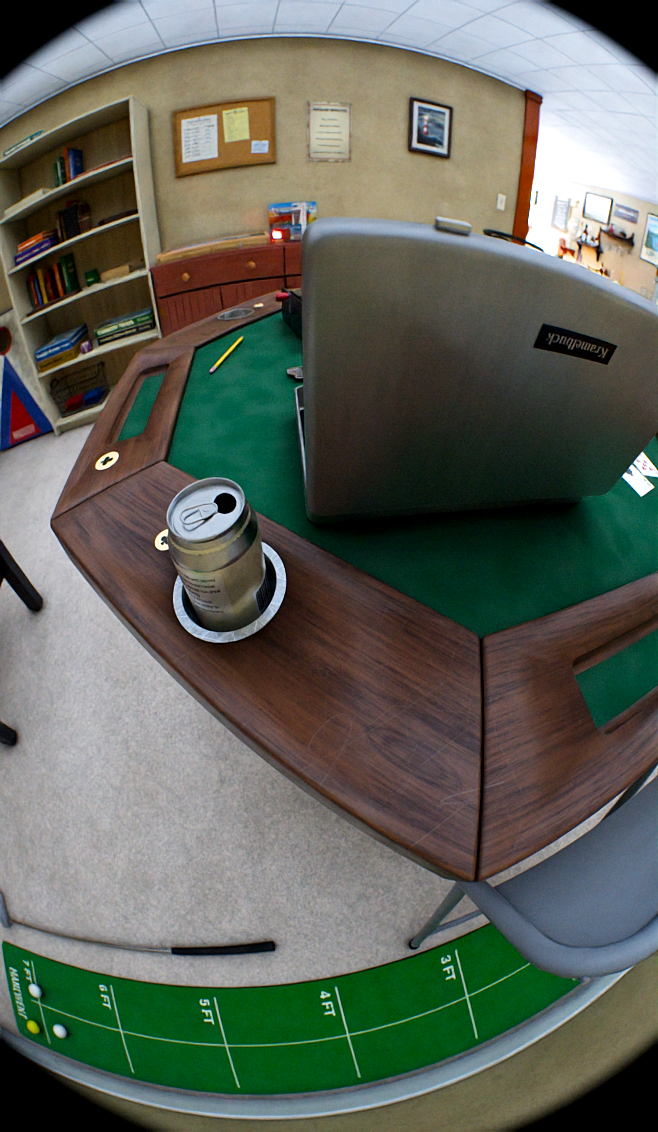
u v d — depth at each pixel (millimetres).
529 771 193
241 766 876
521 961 511
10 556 965
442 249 124
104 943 507
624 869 174
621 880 164
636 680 238
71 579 1238
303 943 599
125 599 273
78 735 876
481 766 203
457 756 204
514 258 126
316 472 244
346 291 140
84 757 838
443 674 239
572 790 181
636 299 137
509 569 308
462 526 340
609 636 250
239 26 646
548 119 1377
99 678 1000
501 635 256
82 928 525
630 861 178
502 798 185
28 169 889
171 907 623
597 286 132
